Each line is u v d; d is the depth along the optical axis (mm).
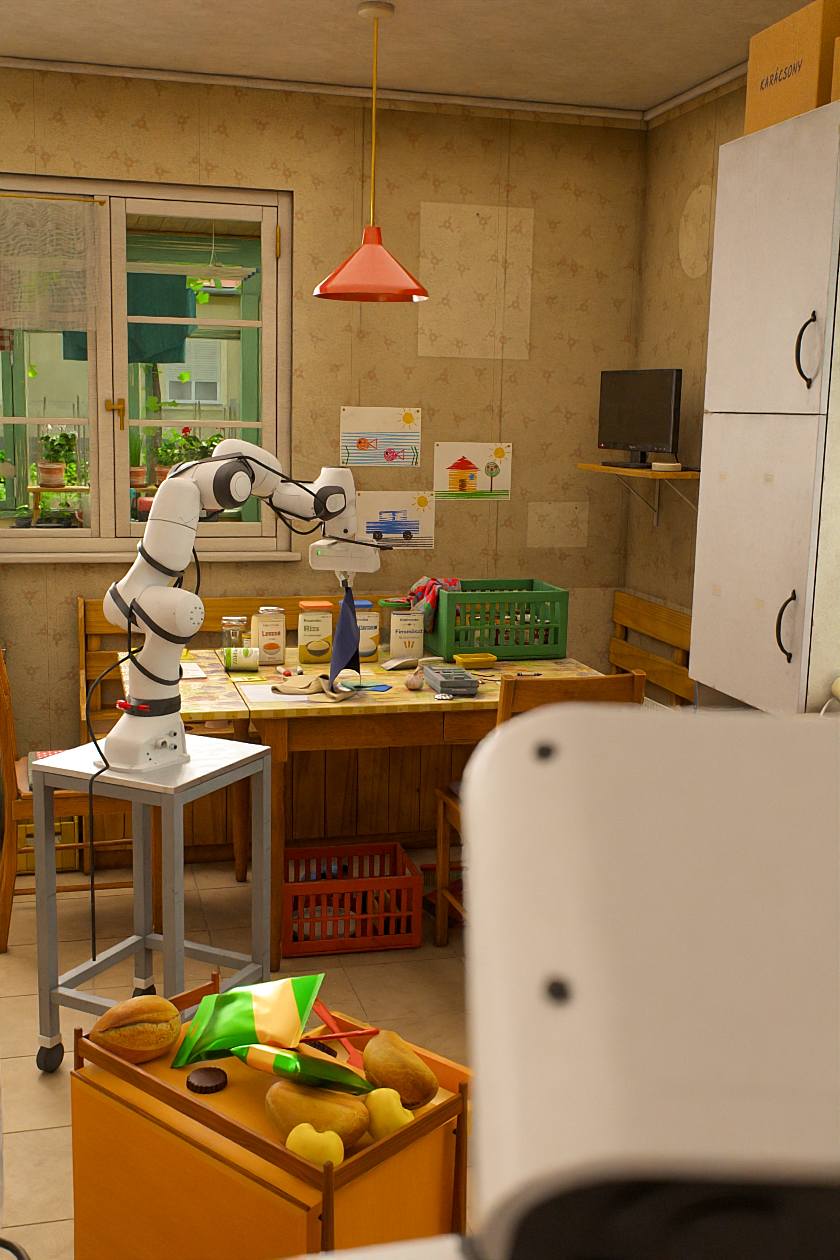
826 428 2702
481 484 4822
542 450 4861
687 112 4454
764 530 2913
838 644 2793
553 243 4739
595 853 221
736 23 3639
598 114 4673
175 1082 1987
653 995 199
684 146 4481
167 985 2805
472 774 255
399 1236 1839
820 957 206
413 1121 1808
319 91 4419
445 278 4660
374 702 3476
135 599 2876
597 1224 200
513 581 4351
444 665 3997
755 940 208
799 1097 187
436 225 4620
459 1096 1877
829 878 219
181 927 2795
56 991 2958
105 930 3820
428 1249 281
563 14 3592
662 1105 185
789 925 211
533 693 3217
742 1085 188
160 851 3709
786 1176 182
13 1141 2724
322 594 4742
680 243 4526
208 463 2987
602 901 213
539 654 4107
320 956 3672
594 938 208
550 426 4853
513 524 4882
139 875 3248
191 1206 1842
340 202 4523
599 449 4918
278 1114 1786
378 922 3694
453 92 4506
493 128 4613
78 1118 2008
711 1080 189
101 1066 1988
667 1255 202
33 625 4502
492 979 214
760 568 2934
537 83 4356
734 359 3027
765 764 240
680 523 4573
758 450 2931
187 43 3965
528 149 4658
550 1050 195
